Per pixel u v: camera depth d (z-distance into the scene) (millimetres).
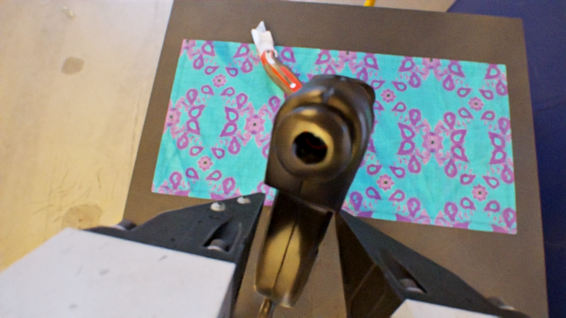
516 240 268
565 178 419
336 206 52
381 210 278
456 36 320
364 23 328
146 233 51
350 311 70
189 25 338
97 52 1388
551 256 427
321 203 53
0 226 1211
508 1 580
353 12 332
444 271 65
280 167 53
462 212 275
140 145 306
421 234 273
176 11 343
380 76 311
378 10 332
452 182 281
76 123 1306
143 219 288
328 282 267
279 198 84
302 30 330
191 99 315
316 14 334
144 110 1305
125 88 1335
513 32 318
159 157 301
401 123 298
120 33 1407
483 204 276
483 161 285
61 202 1223
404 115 299
